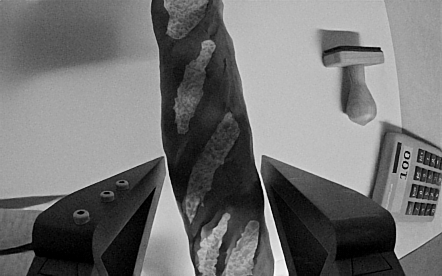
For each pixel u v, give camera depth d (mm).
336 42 285
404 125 326
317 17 276
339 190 94
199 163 127
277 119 270
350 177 301
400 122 322
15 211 195
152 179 123
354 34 292
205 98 129
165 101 132
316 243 110
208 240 125
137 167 122
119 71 226
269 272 129
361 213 76
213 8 136
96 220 73
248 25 255
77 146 220
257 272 124
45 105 209
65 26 208
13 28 193
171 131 131
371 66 302
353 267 69
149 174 118
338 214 77
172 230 248
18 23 194
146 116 235
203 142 126
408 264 1424
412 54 326
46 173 213
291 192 104
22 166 206
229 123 130
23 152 205
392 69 313
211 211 125
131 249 106
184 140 128
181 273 253
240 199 125
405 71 322
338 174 296
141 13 227
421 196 321
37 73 205
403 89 322
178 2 138
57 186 216
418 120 335
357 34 293
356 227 72
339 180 297
